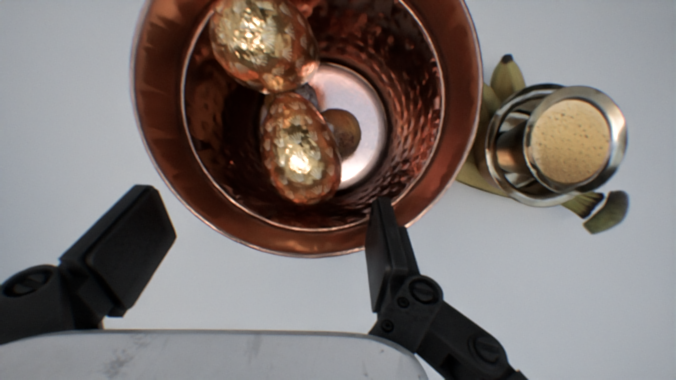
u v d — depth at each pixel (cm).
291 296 31.8
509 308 32.7
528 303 32.7
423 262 32.0
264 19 16.1
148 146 16.0
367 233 12.5
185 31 18.1
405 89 24.5
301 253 16.7
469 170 27.2
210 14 18.7
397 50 22.8
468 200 31.8
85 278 8.1
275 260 31.5
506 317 32.7
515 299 32.7
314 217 22.6
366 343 6.2
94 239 8.3
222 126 23.3
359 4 21.3
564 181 20.3
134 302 9.9
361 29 23.5
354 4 21.4
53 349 5.5
